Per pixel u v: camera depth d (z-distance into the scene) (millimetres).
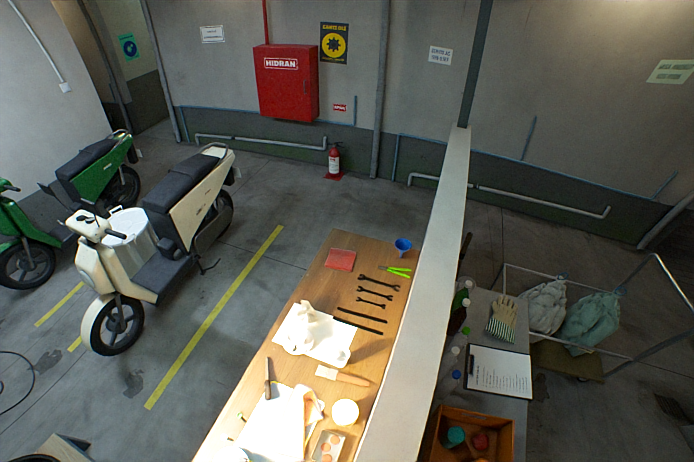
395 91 2926
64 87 2481
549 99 2383
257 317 2274
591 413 1658
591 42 1970
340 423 995
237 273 2583
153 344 2048
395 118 3118
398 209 3241
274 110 3324
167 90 3844
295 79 2988
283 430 998
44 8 2205
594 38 1947
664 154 2230
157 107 5006
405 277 1558
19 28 2109
